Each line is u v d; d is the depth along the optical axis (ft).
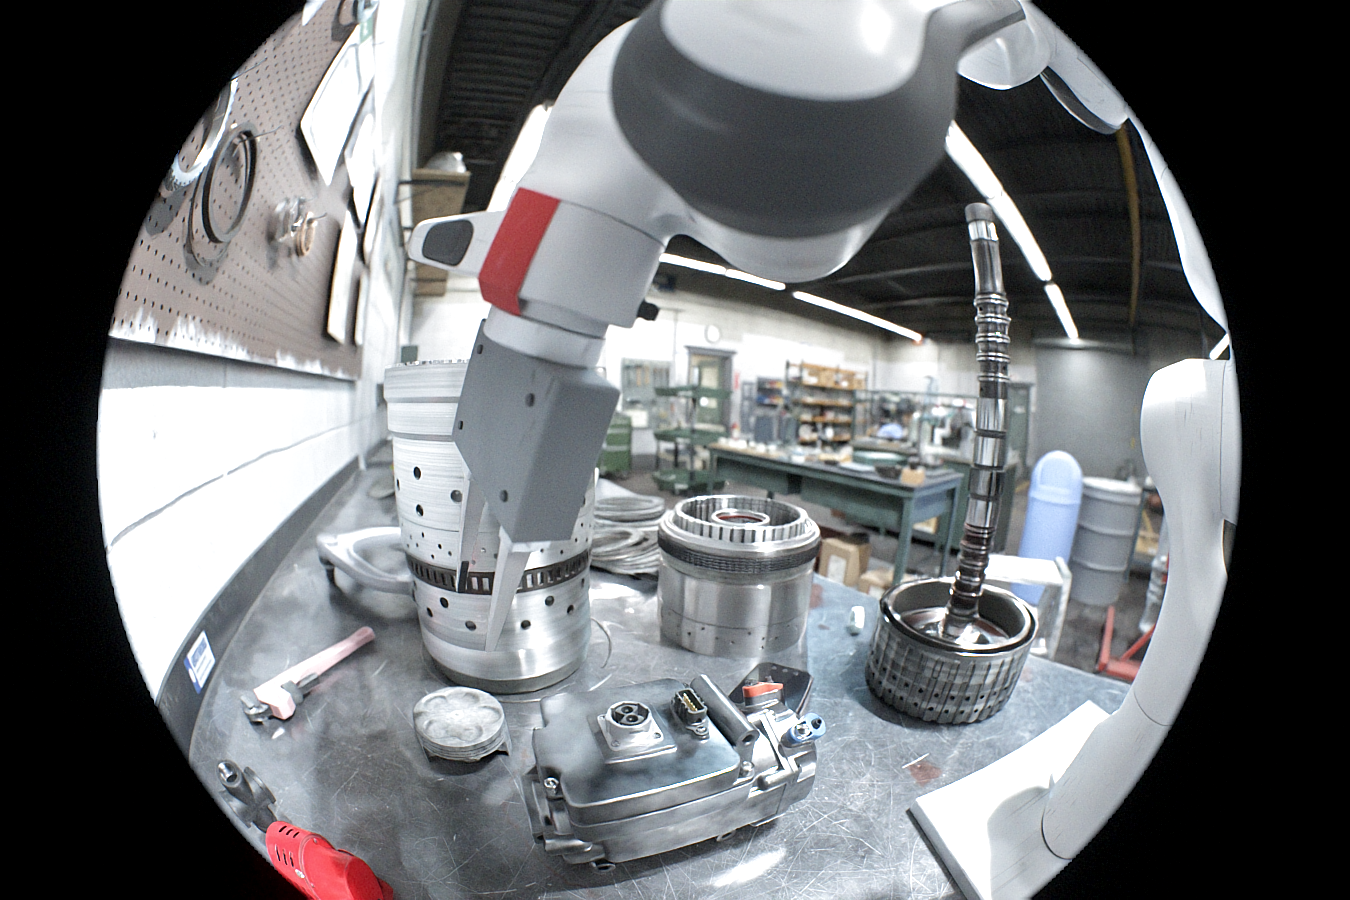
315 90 1.176
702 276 24.805
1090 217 9.166
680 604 1.871
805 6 0.180
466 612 1.317
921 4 0.179
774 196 0.296
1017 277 19.845
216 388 1.217
